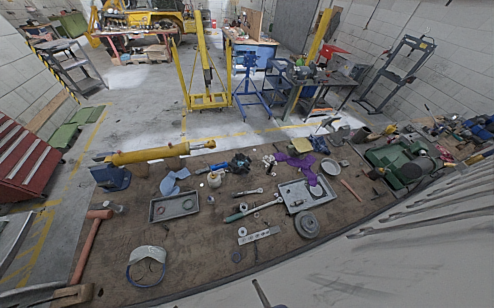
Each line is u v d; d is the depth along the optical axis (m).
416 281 0.113
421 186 0.910
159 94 2.973
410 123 1.571
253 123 2.615
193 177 0.848
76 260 0.519
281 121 2.724
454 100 2.114
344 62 3.409
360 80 3.654
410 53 2.428
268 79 2.771
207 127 2.428
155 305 0.446
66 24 5.224
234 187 0.833
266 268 0.563
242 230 0.688
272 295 0.228
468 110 1.960
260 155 1.008
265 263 0.570
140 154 0.704
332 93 3.847
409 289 0.108
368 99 3.724
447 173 0.902
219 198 0.781
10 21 3.684
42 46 1.912
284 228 0.711
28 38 2.701
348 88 4.242
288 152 1.023
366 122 3.071
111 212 0.651
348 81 2.327
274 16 7.133
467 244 0.120
